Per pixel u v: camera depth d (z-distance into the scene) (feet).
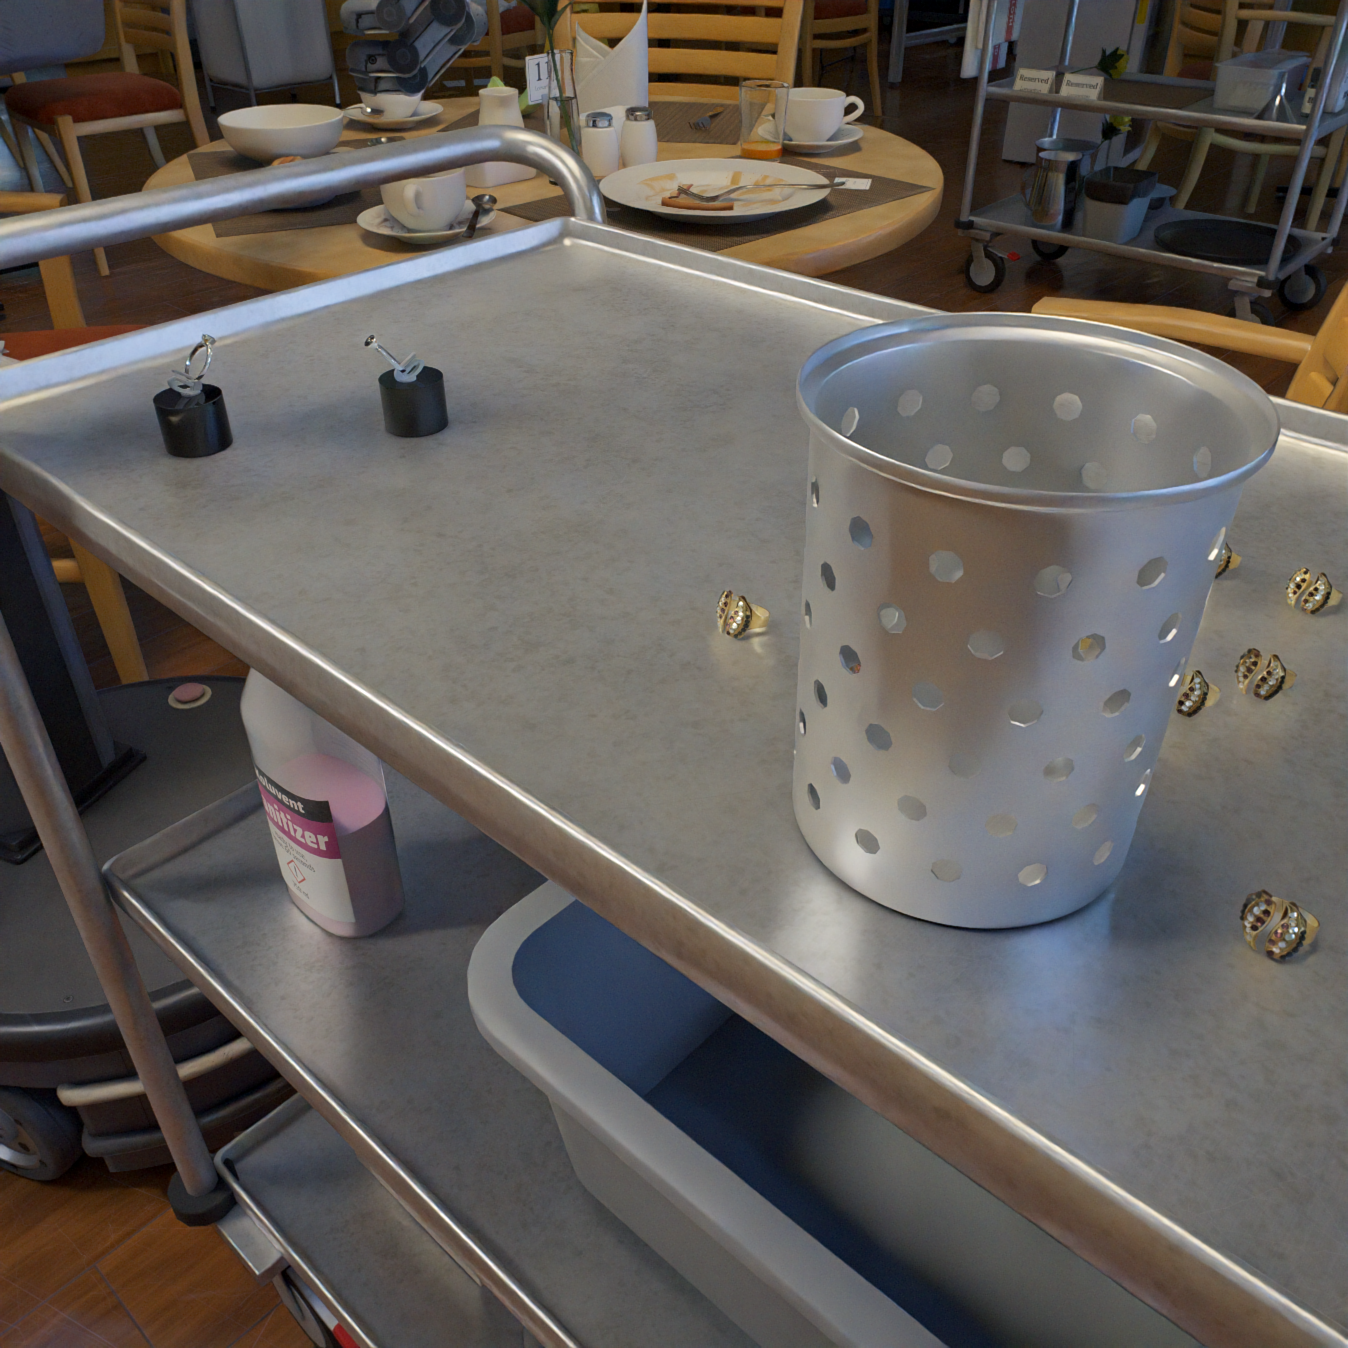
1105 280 11.493
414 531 1.684
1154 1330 1.818
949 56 22.746
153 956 3.519
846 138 5.446
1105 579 0.853
